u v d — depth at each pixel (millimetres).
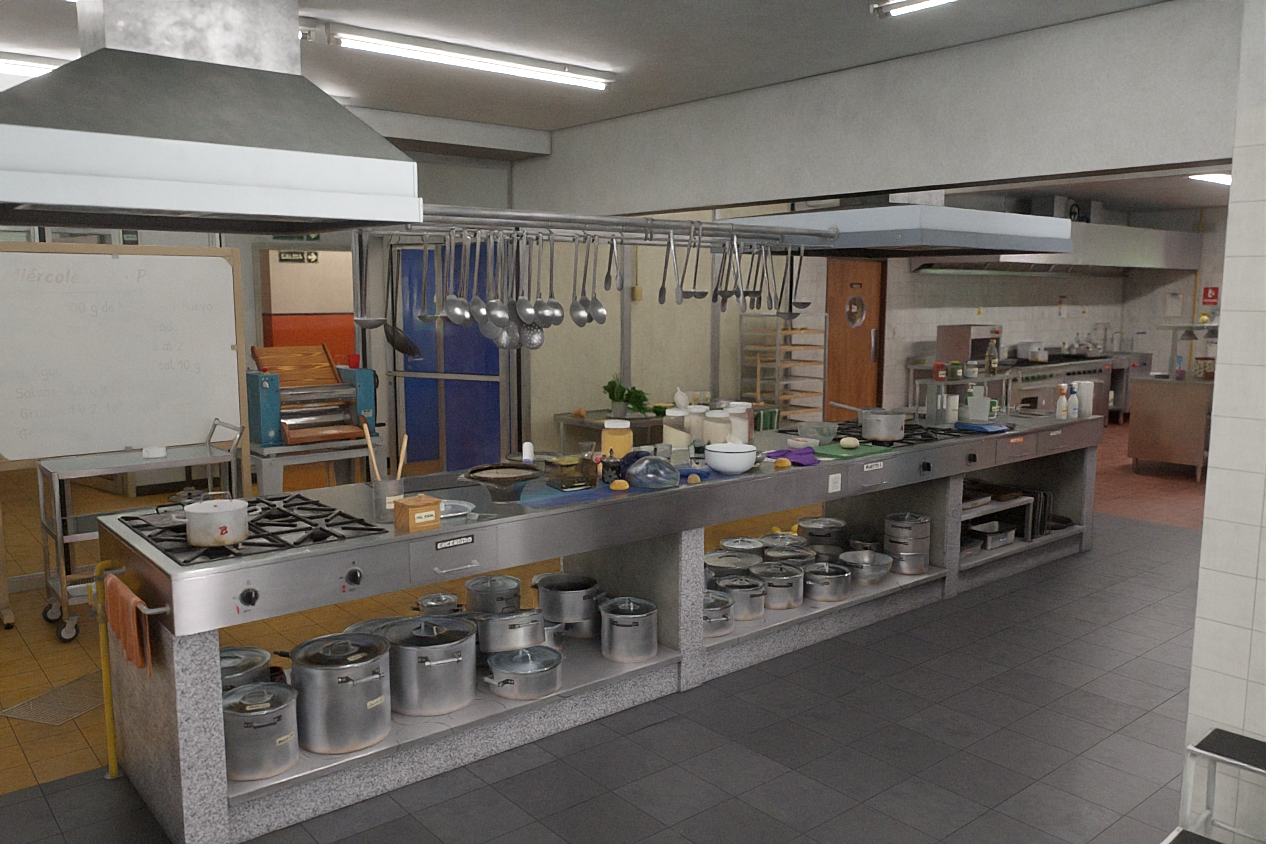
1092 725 3901
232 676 3302
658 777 3477
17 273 4943
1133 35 3926
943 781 3453
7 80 4896
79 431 5194
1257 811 2832
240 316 5666
